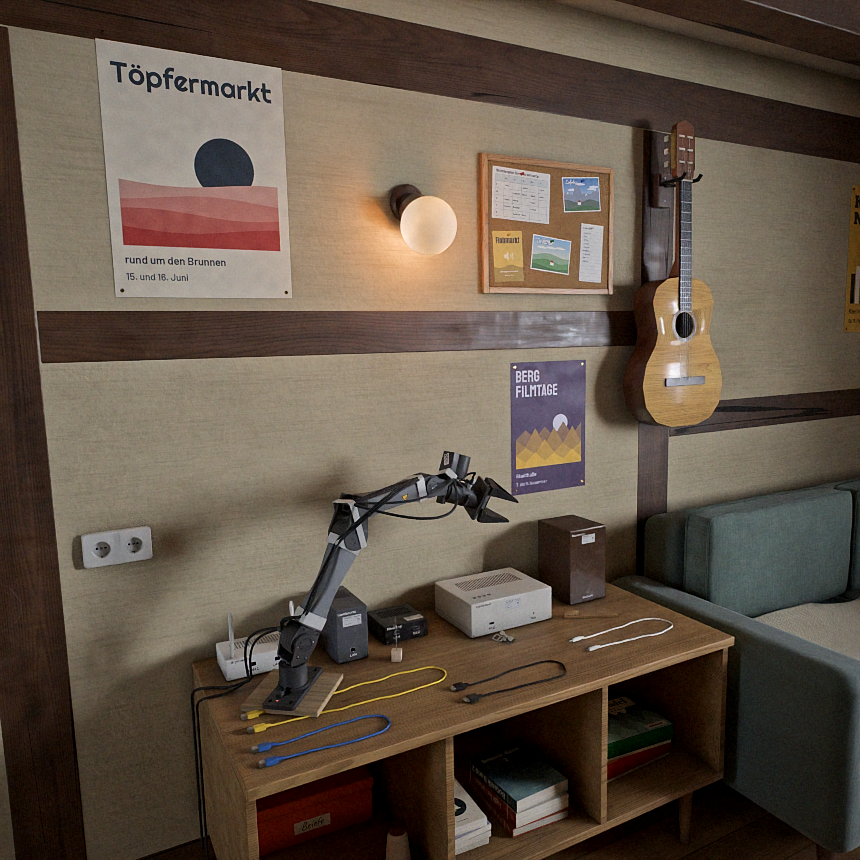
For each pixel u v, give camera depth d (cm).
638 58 226.9
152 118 162.1
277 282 179.7
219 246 172.1
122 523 168.5
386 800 182.4
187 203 167.6
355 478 195.8
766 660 186.7
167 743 179.1
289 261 180.6
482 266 207.0
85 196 157.6
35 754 164.7
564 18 212.1
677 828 203.7
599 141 223.1
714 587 224.8
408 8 188.5
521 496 223.5
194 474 175.2
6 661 159.8
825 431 294.2
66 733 167.4
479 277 207.7
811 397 287.1
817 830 177.0
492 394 214.2
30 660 162.1
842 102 276.9
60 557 162.9
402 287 196.4
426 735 144.2
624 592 221.4
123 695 172.8
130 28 158.1
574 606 210.8
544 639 188.2
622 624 196.9
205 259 170.9
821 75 269.3
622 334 235.9
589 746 175.2
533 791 173.0
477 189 204.3
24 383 155.7
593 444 235.2
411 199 185.4
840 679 170.5
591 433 234.3
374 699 158.0
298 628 158.0
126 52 158.2
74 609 165.5
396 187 192.4
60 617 164.1
